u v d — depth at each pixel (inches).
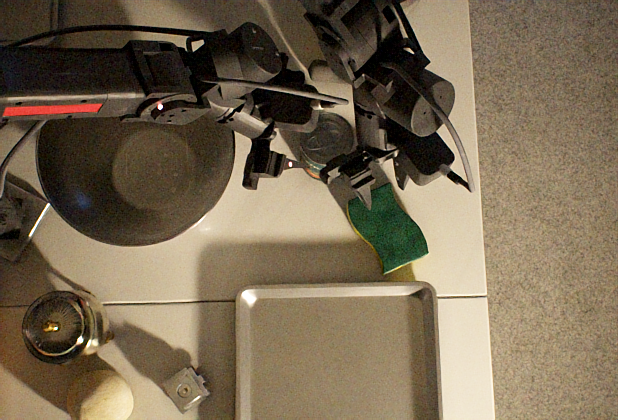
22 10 39.61
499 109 73.99
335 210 37.96
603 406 69.01
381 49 29.13
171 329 36.78
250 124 32.16
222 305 37.02
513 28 75.53
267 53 29.47
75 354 32.98
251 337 36.70
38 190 37.93
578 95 74.36
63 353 32.78
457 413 36.25
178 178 38.11
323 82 39.16
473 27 75.49
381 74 28.42
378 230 36.80
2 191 30.80
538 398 69.05
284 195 38.06
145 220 36.97
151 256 37.41
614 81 74.67
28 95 23.50
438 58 39.49
